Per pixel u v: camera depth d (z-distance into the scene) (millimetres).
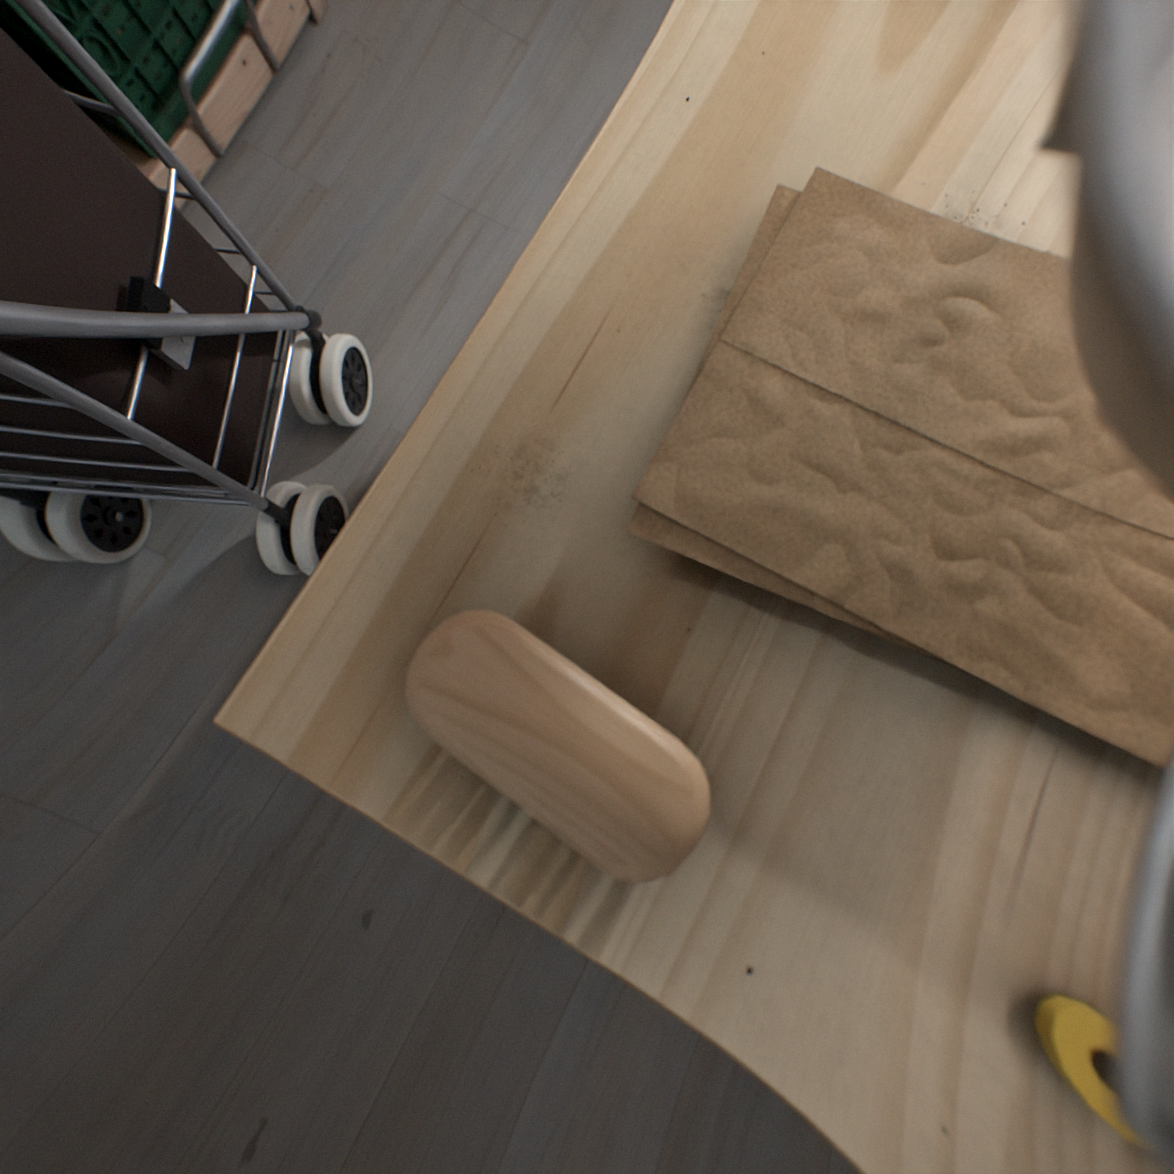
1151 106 68
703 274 309
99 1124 946
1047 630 249
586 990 952
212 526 1123
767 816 253
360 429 1160
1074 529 258
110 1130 944
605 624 271
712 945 243
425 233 1251
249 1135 933
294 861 998
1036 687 245
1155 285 57
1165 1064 110
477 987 956
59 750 1044
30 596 1099
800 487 264
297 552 974
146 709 1054
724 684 265
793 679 265
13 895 1003
